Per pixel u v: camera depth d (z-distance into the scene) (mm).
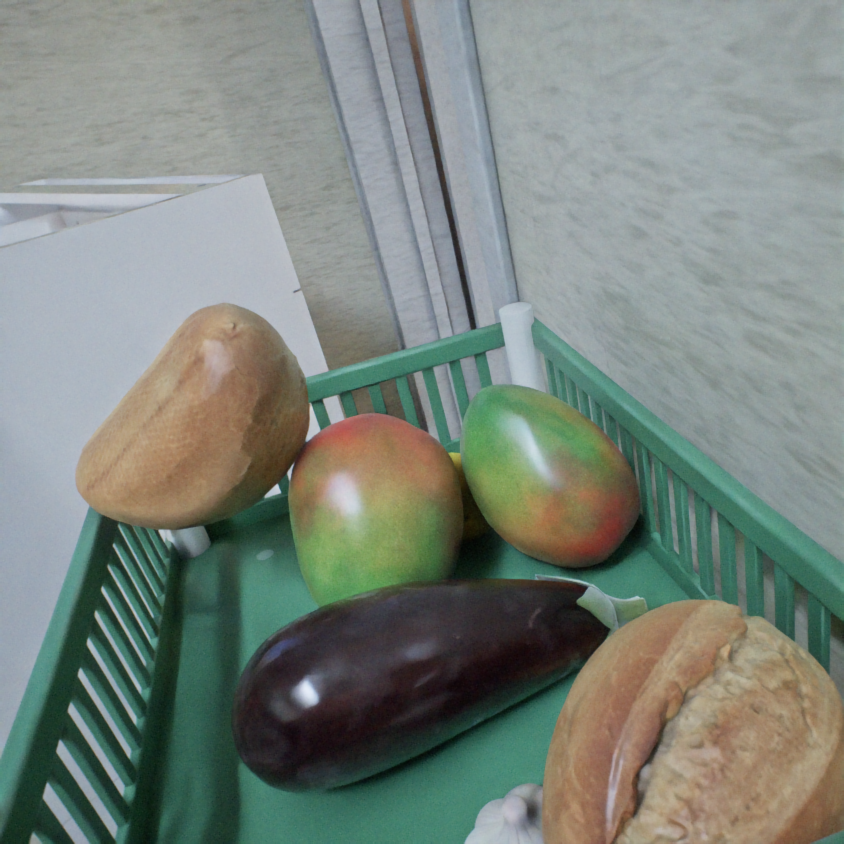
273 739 315
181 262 990
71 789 310
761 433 366
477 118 622
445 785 350
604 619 376
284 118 1605
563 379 533
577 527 407
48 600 940
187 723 414
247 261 1062
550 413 416
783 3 273
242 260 1055
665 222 394
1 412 866
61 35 1456
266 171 1636
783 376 335
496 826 288
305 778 320
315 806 354
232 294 1052
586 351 568
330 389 546
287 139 1622
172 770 389
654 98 370
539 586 374
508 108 574
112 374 948
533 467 406
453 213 1619
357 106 1497
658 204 395
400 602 344
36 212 1394
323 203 1694
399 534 387
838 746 250
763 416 360
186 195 982
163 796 377
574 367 483
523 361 562
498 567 476
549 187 540
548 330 537
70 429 922
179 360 365
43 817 286
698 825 226
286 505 578
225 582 518
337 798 355
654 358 456
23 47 1449
